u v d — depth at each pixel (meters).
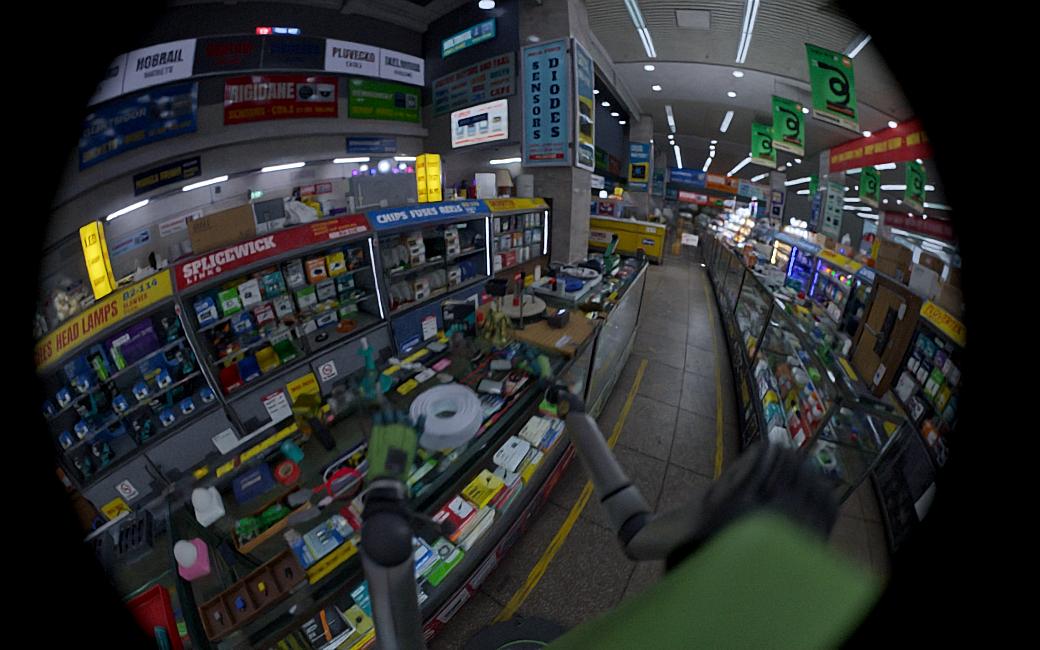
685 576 0.069
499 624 0.734
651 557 0.292
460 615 0.793
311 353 1.542
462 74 7.129
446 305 0.963
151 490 0.604
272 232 1.236
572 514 1.247
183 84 2.290
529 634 0.690
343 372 1.775
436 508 0.462
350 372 1.824
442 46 7.028
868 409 0.434
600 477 0.489
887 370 0.381
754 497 0.122
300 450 0.504
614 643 0.053
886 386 0.387
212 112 3.386
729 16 1.622
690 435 1.628
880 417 0.387
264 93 4.280
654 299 3.977
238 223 1.098
